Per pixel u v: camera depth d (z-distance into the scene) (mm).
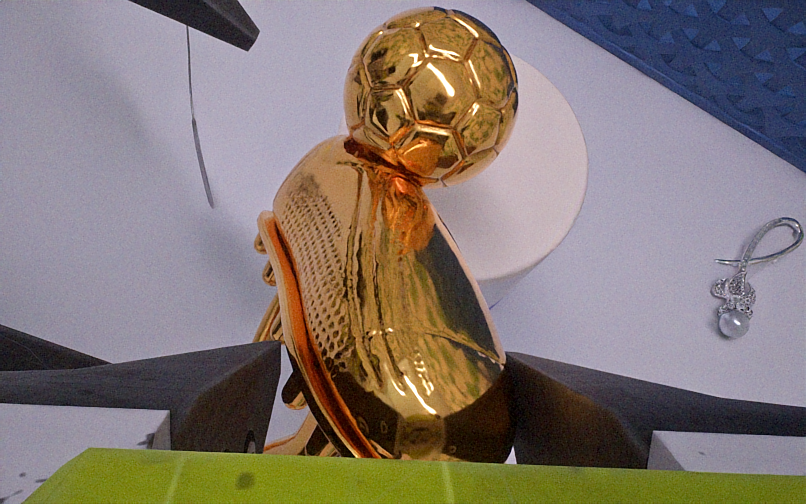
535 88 195
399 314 95
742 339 301
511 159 187
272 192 298
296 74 314
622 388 79
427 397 87
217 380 70
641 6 335
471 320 101
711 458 50
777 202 320
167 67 309
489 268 179
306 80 314
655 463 53
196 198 294
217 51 314
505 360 103
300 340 108
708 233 313
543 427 87
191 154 299
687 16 288
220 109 306
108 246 285
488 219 182
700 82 316
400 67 123
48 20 310
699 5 280
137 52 310
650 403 69
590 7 316
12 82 300
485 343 100
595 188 313
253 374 89
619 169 317
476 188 183
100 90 303
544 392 87
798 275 311
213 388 67
